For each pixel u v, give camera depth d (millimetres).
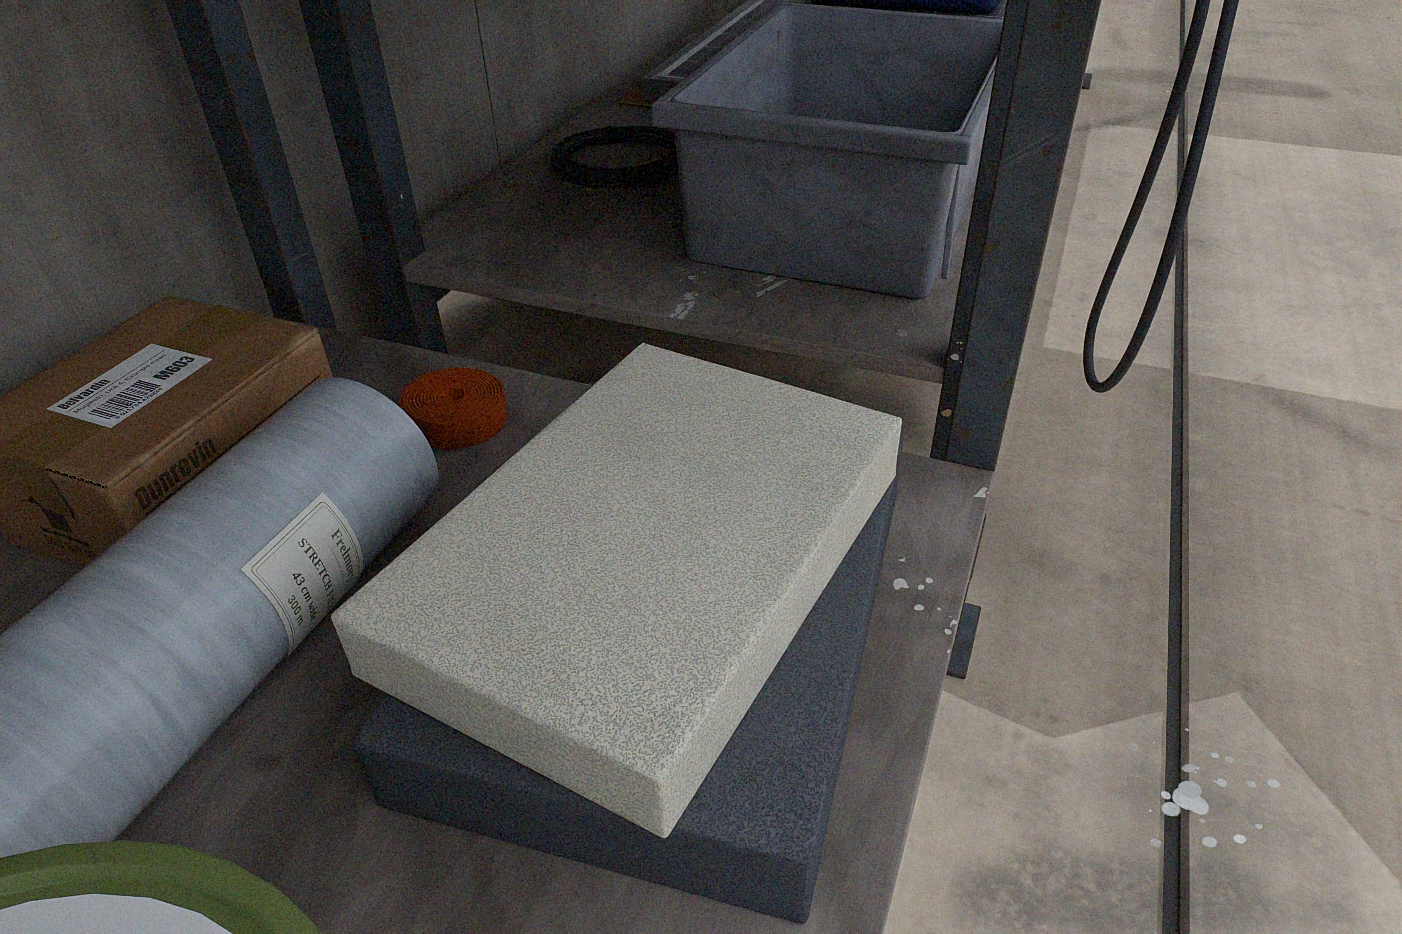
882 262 928
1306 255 1470
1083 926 683
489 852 500
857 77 1188
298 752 550
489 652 464
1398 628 891
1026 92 567
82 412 645
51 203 762
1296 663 862
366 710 572
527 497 554
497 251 1041
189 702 497
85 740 452
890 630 614
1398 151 1785
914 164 854
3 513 662
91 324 817
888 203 887
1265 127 1891
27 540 674
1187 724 815
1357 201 1618
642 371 656
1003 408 701
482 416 760
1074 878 710
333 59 887
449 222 1100
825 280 964
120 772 465
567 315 1365
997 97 695
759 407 620
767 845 438
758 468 572
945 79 1152
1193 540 987
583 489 559
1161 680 850
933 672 587
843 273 951
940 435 890
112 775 461
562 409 809
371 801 525
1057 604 922
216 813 521
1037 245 620
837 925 468
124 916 285
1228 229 1543
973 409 711
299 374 719
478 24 1232
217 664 511
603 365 1262
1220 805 754
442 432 755
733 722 476
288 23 943
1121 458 1093
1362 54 2246
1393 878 706
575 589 496
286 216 878
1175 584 952
